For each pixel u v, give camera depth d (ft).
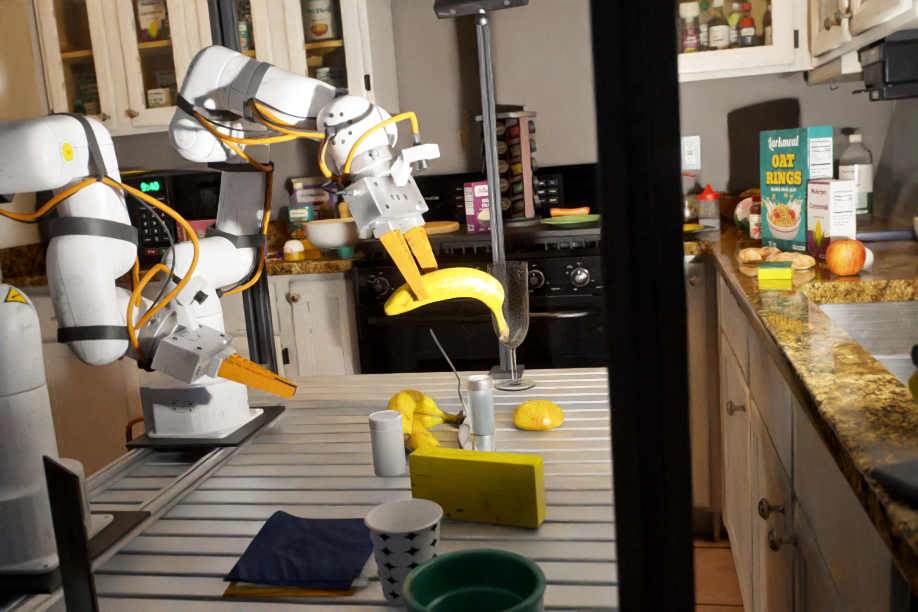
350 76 8.906
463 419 4.062
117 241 3.285
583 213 8.813
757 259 5.762
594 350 7.604
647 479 1.399
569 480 3.309
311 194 9.980
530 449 3.699
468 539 2.880
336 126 3.457
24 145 2.870
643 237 1.330
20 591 2.562
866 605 2.461
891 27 5.306
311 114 3.584
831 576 3.068
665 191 1.283
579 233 7.748
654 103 1.263
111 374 9.166
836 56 6.849
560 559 2.676
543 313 7.484
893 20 5.257
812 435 3.219
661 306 1.315
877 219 8.087
